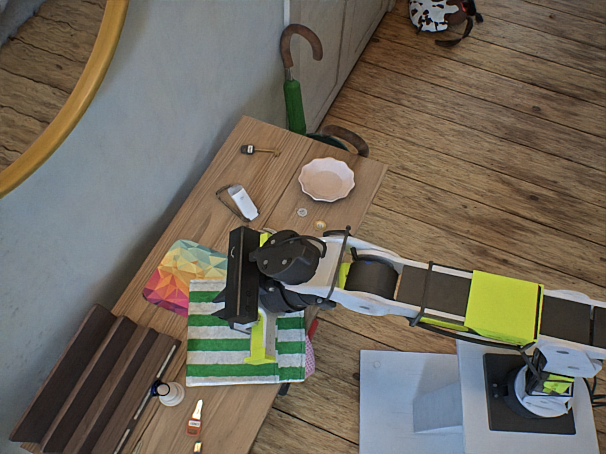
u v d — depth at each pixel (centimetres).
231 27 103.3
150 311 100.0
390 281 60.0
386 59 232.2
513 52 235.0
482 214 199.1
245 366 95.0
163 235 107.0
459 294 59.1
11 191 66.0
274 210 109.8
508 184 205.0
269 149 116.4
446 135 214.8
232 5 99.8
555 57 234.1
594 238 195.4
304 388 170.4
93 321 89.7
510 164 209.1
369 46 235.4
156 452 89.3
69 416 85.1
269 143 117.1
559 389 73.3
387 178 205.5
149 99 86.7
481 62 232.2
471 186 204.4
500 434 94.1
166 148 99.6
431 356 174.2
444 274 60.2
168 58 86.8
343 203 110.7
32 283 78.4
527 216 199.0
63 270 84.7
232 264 64.1
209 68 102.0
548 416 87.7
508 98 223.6
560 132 216.2
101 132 78.3
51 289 83.8
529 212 199.8
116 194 89.9
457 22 234.1
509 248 193.1
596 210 200.5
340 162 112.5
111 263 98.8
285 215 109.3
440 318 57.7
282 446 162.8
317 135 157.9
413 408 165.8
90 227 86.7
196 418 91.2
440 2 235.0
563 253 192.5
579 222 198.2
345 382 171.4
